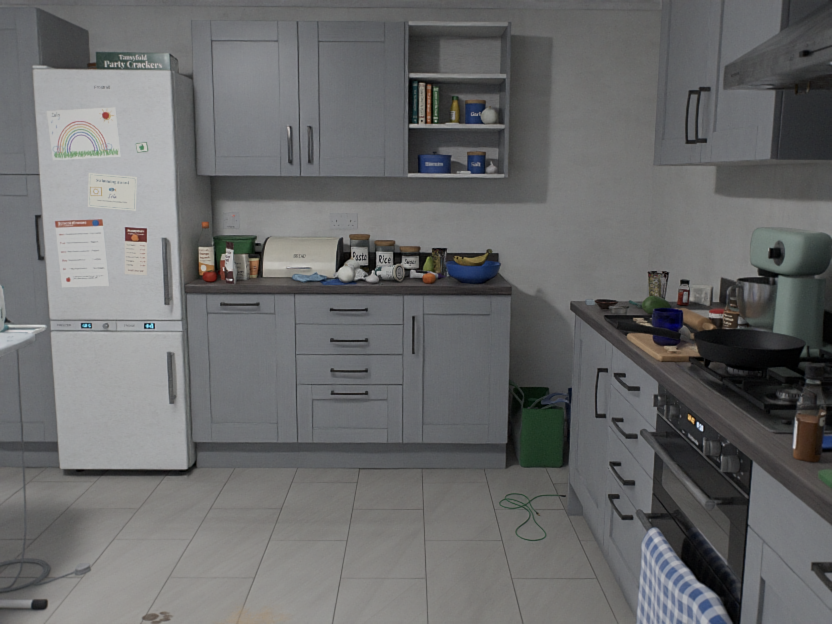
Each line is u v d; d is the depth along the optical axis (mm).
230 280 3722
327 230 4246
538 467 3949
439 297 3721
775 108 2104
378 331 3744
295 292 3691
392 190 4215
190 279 3792
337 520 3324
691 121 2751
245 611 2622
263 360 3773
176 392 3694
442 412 3821
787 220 2710
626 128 4173
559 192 4224
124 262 3595
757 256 2359
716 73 2502
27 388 3785
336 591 2754
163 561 2960
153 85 3471
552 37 4096
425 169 3970
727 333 2131
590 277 4299
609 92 4143
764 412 1687
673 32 2944
